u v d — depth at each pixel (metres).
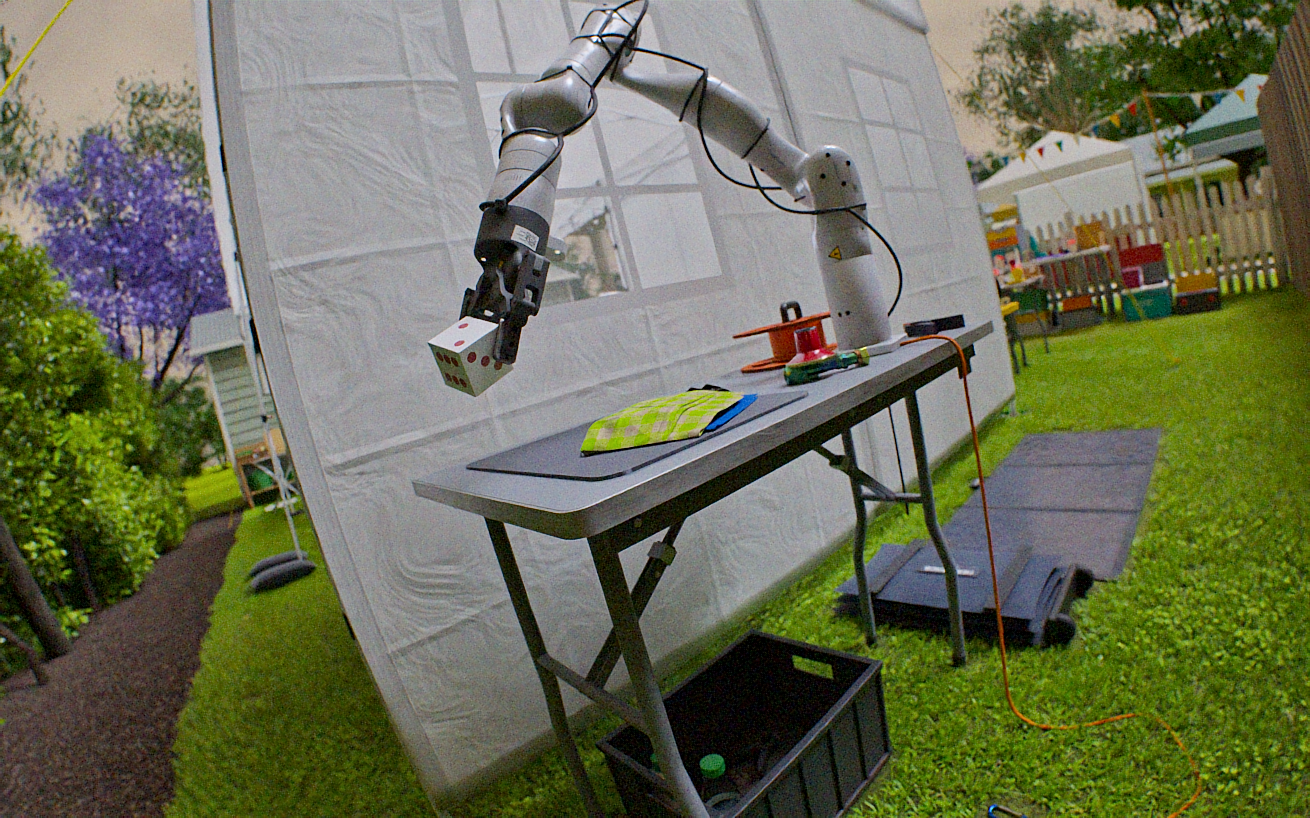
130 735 1.401
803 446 0.622
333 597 2.529
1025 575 1.182
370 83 0.901
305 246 0.833
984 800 0.730
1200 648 0.804
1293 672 0.644
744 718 1.059
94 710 1.593
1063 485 1.738
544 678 0.784
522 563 1.032
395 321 0.921
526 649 1.020
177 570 4.070
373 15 0.901
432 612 0.921
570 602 1.085
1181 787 0.581
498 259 0.568
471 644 0.957
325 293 0.851
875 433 1.780
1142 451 1.759
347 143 0.877
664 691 1.264
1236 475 1.340
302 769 1.171
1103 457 1.837
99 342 4.070
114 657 2.171
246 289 0.782
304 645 1.990
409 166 0.945
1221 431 1.624
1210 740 0.627
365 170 0.896
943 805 0.738
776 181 0.918
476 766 0.933
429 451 0.943
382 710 1.416
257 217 0.786
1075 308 4.672
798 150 0.911
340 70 0.867
